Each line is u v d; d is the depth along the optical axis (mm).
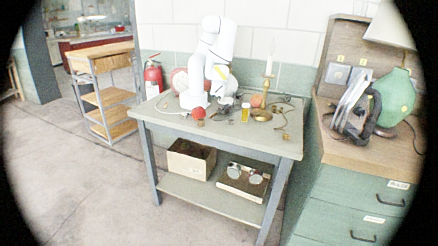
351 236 660
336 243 743
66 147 1949
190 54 1428
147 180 1605
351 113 604
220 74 935
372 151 564
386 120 617
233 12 1177
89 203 1355
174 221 1279
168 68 1562
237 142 802
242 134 825
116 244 1102
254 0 1098
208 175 1360
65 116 2584
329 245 764
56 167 1666
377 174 522
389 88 573
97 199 1395
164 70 1587
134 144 2057
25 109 2767
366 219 633
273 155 806
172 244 1133
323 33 1034
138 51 1600
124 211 1323
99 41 4801
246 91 1319
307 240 801
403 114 567
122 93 2119
